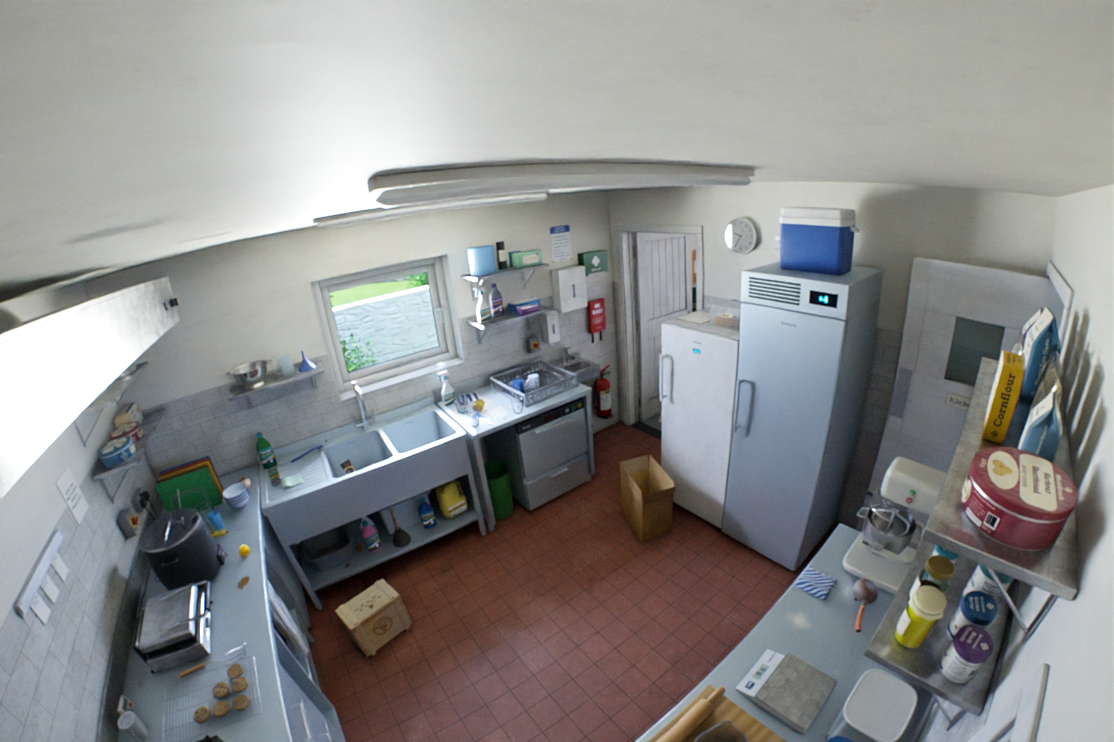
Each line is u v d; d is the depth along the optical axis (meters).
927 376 1.926
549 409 3.104
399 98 0.261
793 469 2.258
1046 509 0.392
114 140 0.166
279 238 2.350
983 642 0.488
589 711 1.788
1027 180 0.778
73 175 0.186
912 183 1.740
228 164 0.325
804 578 1.409
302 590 2.437
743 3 0.148
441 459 2.736
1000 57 0.144
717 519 2.882
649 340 4.322
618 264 3.953
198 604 1.315
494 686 1.952
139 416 1.896
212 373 2.266
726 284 3.093
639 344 4.268
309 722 1.239
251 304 2.337
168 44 0.103
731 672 1.134
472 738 1.670
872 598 1.203
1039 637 0.381
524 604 2.484
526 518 3.274
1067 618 0.321
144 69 0.112
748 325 2.279
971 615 0.547
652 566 2.689
